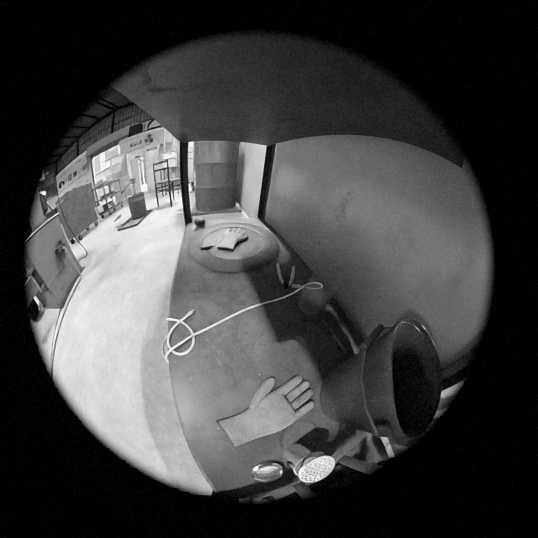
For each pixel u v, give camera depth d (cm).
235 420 13.3
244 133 38.7
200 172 111.6
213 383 20.0
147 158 264.7
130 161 260.3
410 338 12.0
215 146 93.0
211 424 12.2
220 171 114.4
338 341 28.3
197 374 20.8
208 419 13.1
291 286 44.7
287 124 25.0
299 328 33.4
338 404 11.7
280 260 56.6
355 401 8.8
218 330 30.4
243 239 64.1
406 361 11.1
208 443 8.1
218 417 13.9
